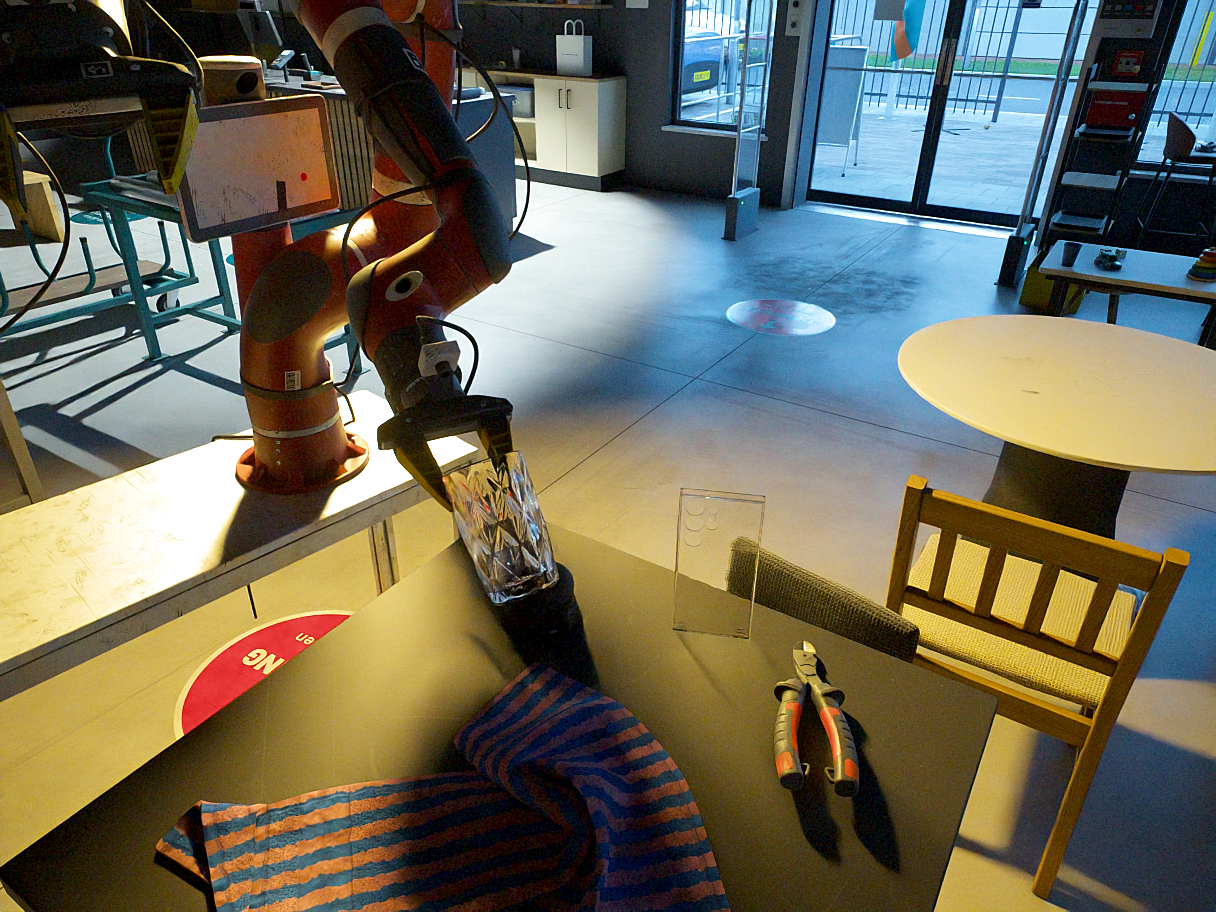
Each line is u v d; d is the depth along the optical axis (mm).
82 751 2006
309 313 1185
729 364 4057
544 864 629
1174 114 4919
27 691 2171
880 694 802
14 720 2088
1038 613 1498
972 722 774
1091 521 2120
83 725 2074
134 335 4291
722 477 3130
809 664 819
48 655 1033
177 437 3356
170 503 1292
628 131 7370
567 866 617
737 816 684
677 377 3918
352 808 667
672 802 688
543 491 3030
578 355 4135
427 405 859
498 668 826
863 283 5170
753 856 653
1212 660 2317
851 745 716
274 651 2300
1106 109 5382
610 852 645
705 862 643
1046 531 1394
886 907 620
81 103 547
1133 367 2149
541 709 773
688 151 7139
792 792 704
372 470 1384
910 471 3183
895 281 5209
